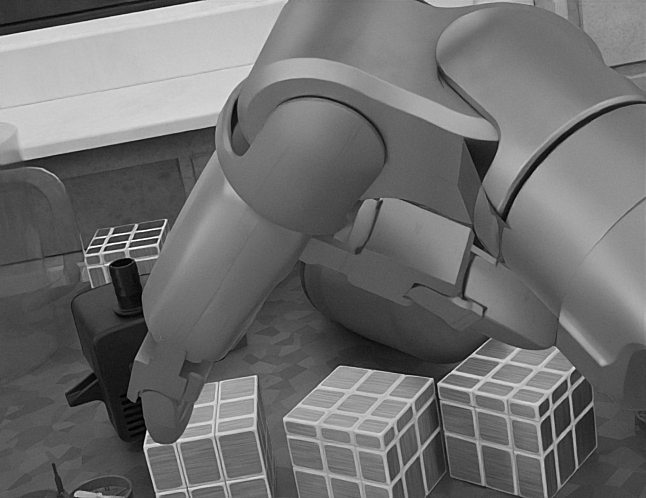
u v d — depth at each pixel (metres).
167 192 0.918
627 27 0.912
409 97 0.298
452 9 0.319
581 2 0.900
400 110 0.299
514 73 0.287
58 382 0.758
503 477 0.553
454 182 0.308
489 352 0.578
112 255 0.822
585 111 0.275
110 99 0.914
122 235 0.851
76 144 0.859
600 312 0.253
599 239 0.260
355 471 0.537
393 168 0.318
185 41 0.925
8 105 0.927
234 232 0.355
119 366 0.625
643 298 0.243
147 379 0.425
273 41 0.315
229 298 0.368
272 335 0.774
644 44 0.918
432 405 0.563
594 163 0.267
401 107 0.298
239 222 0.353
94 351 0.619
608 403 0.620
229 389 0.586
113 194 0.913
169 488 0.553
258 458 0.550
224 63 0.935
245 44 0.931
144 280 0.671
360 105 0.302
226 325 0.377
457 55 0.297
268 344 0.761
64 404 0.725
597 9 0.904
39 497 0.593
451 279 0.370
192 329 0.382
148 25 0.917
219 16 0.920
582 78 0.283
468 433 0.556
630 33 0.914
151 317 0.385
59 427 0.697
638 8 0.907
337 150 0.309
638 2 0.905
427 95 0.297
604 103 0.277
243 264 0.360
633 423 0.597
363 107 0.302
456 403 0.554
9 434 0.699
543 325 0.392
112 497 0.574
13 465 0.661
